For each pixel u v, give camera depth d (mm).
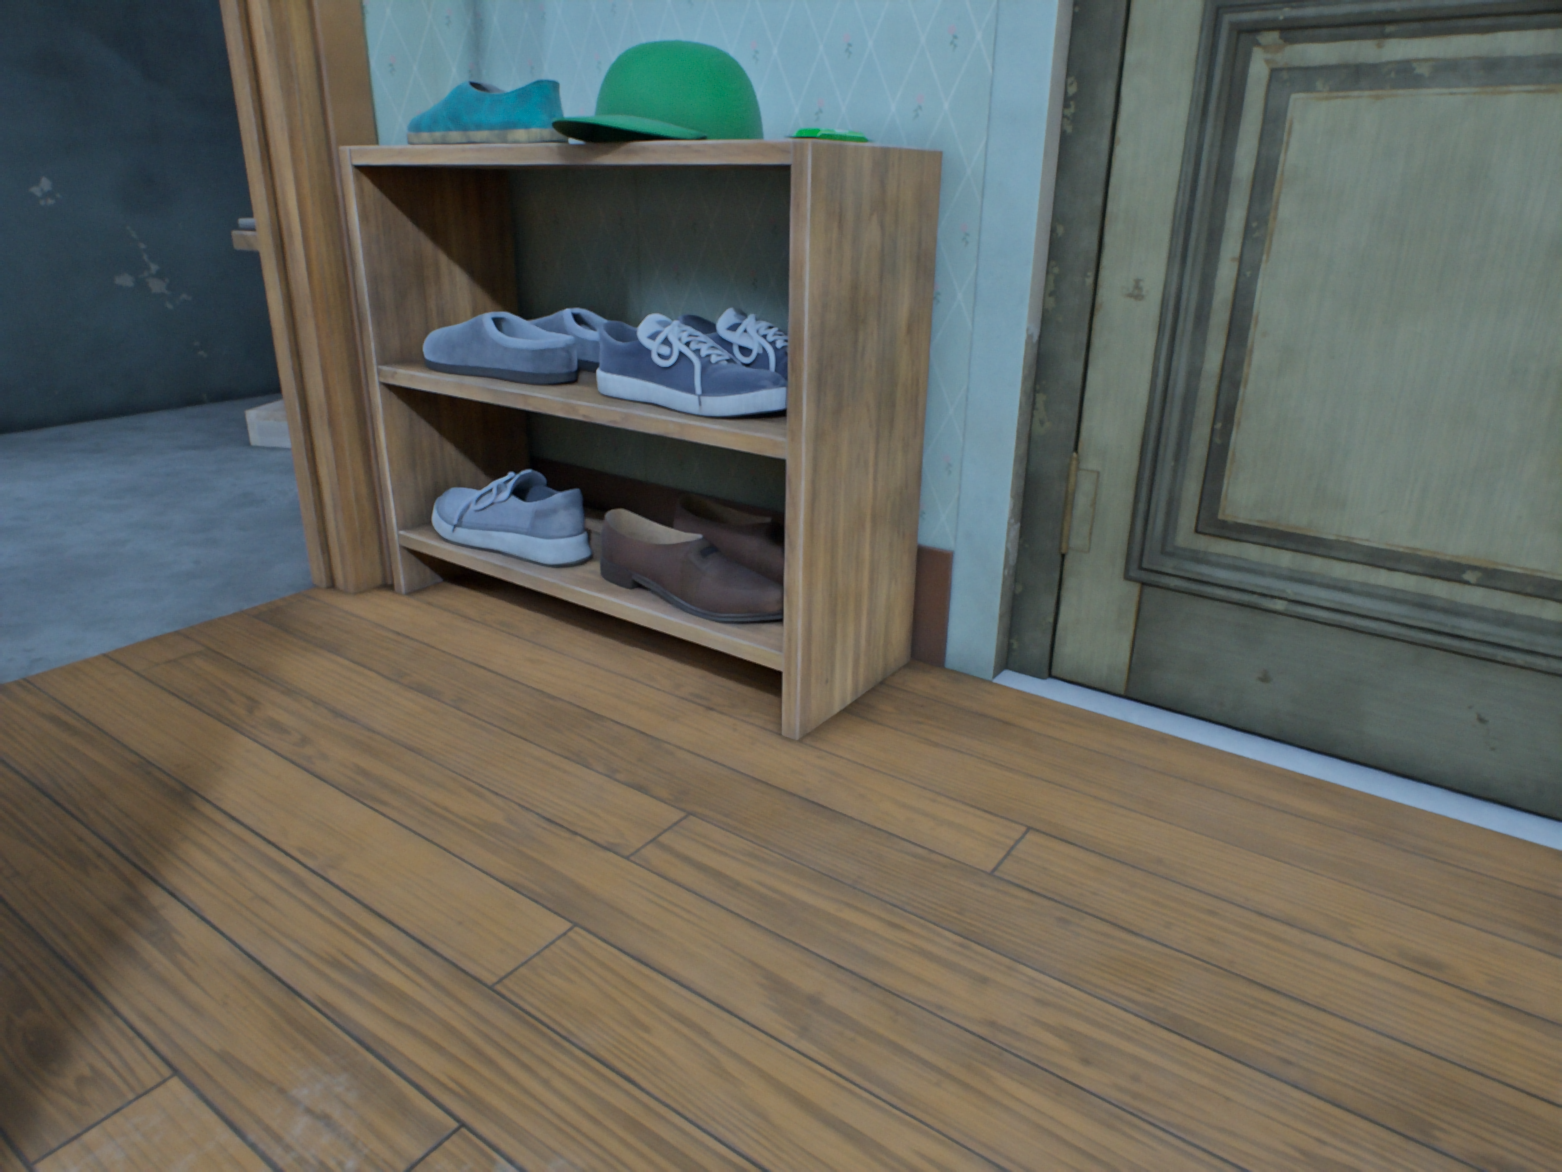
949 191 1140
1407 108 918
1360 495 1027
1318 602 1072
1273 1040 747
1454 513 984
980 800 1035
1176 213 1048
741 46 1242
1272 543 1095
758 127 1126
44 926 841
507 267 1553
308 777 1057
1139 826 997
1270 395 1050
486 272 1524
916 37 1113
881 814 1010
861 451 1117
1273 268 1016
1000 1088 703
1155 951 833
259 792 1030
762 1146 658
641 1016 759
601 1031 745
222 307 2791
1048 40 1037
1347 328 993
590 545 1448
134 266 2595
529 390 1259
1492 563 978
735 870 923
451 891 890
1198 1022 762
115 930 838
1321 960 826
